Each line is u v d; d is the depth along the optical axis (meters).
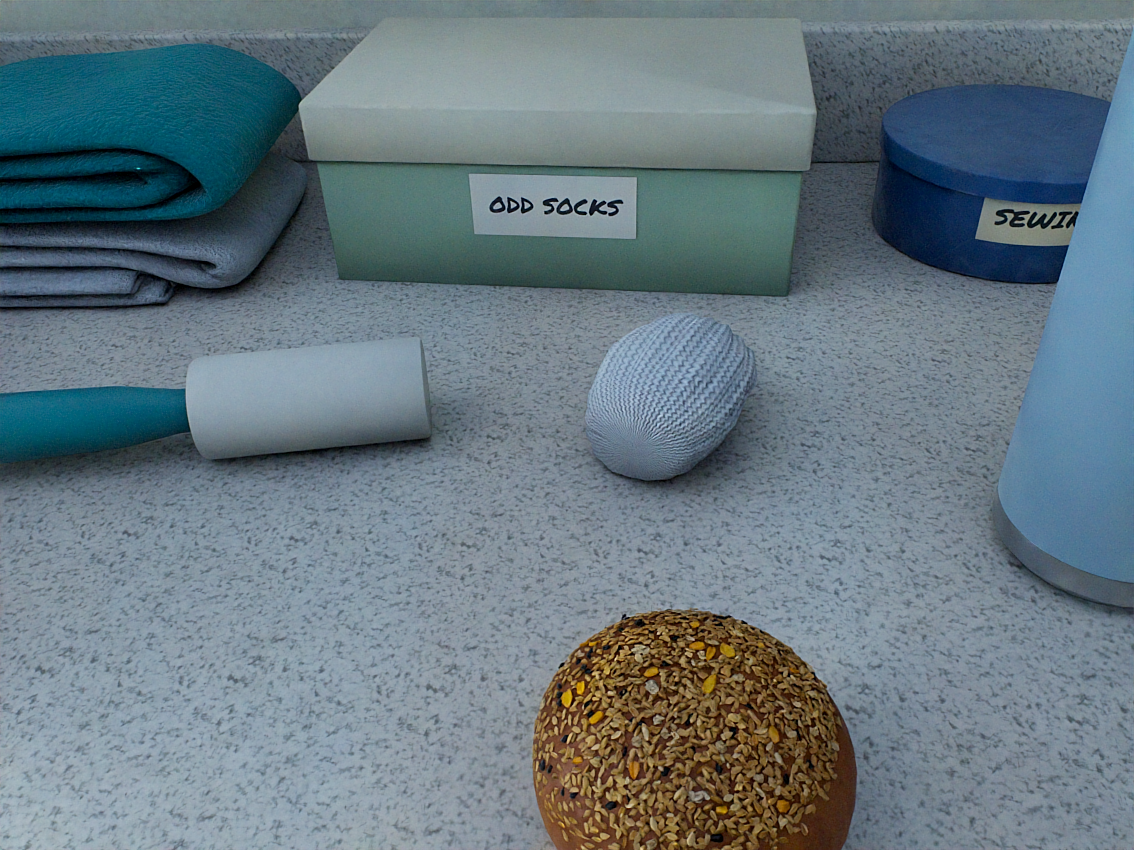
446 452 0.448
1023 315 0.523
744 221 0.523
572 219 0.536
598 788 0.252
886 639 0.353
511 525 0.407
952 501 0.409
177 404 0.431
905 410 0.460
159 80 0.557
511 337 0.524
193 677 0.351
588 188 0.524
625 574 0.383
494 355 0.510
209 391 0.420
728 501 0.414
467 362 0.506
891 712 0.328
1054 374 0.332
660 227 0.532
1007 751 0.315
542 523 0.408
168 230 0.549
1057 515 0.346
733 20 0.610
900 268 0.568
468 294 0.562
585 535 0.401
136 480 0.440
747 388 0.432
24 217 0.530
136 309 0.562
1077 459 0.331
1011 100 0.605
